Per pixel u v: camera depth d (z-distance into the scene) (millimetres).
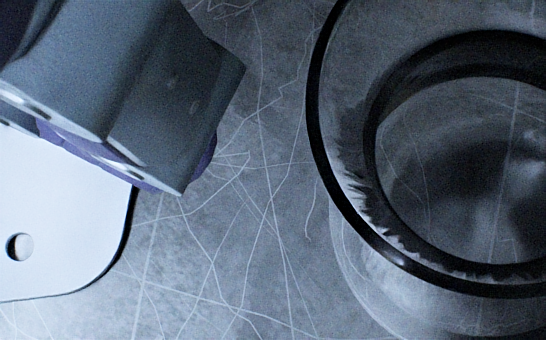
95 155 181
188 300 294
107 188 299
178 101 163
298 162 300
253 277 294
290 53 306
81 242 297
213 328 292
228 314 293
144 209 300
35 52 134
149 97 153
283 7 309
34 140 304
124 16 138
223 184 300
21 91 134
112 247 296
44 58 135
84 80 137
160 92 155
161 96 156
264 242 296
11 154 303
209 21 310
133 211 301
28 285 295
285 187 298
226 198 299
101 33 137
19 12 65
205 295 294
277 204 298
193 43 160
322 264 293
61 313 296
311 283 293
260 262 295
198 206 299
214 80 174
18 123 215
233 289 294
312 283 293
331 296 291
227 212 298
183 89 162
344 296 291
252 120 303
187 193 300
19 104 141
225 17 310
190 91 165
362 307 290
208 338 292
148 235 299
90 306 296
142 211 300
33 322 297
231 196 299
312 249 294
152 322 294
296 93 304
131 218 300
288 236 296
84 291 297
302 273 293
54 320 296
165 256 297
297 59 305
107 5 136
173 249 297
